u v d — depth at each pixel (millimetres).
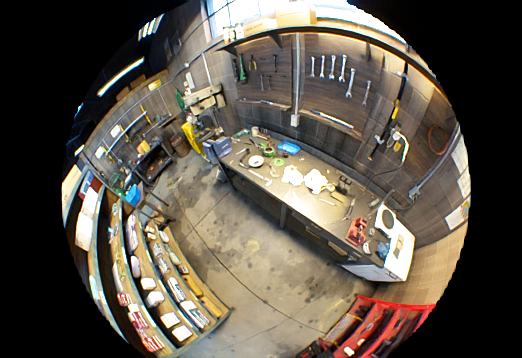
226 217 1809
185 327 338
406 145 349
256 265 1403
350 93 449
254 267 1389
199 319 552
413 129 258
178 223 1790
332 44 238
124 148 1488
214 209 1898
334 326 710
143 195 1130
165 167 2751
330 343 465
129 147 1633
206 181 2245
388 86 230
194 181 2284
